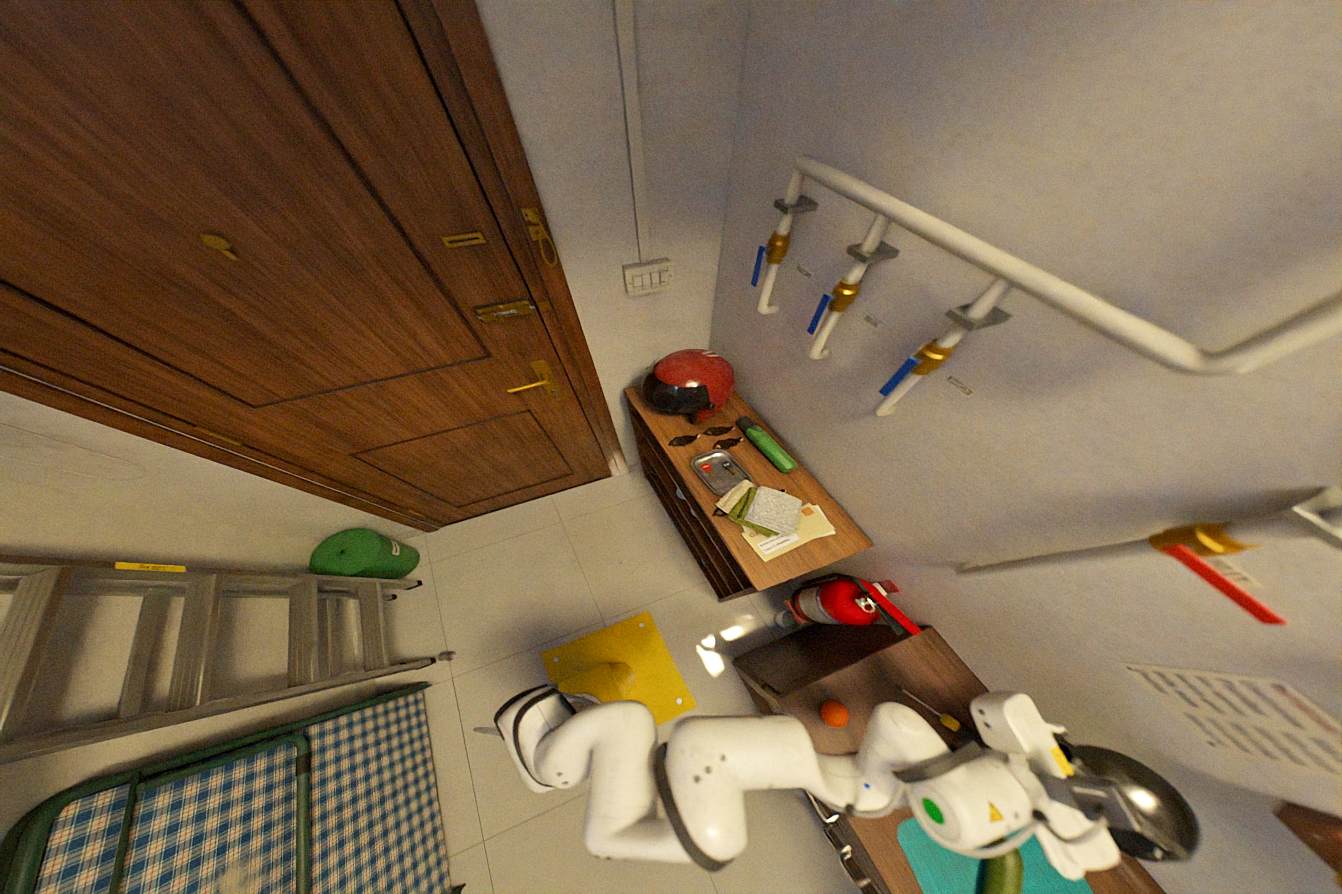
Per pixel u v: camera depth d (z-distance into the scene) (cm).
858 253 54.0
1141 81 30.2
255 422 93.2
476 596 165.7
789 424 105.4
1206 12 26.6
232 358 77.4
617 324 105.3
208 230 58.7
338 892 91.3
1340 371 28.4
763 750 44.5
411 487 143.9
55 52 41.4
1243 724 44.0
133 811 72.7
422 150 59.1
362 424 106.3
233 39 44.5
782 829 124.5
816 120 56.2
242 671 107.3
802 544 93.0
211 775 84.0
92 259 57.1
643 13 53.8
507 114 57.5
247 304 69.6
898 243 53.9
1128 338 33.9
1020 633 67.2
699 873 118.5
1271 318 30.0
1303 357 29.5
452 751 135.0
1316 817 41.1
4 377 65.1
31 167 47.6
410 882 105.1
